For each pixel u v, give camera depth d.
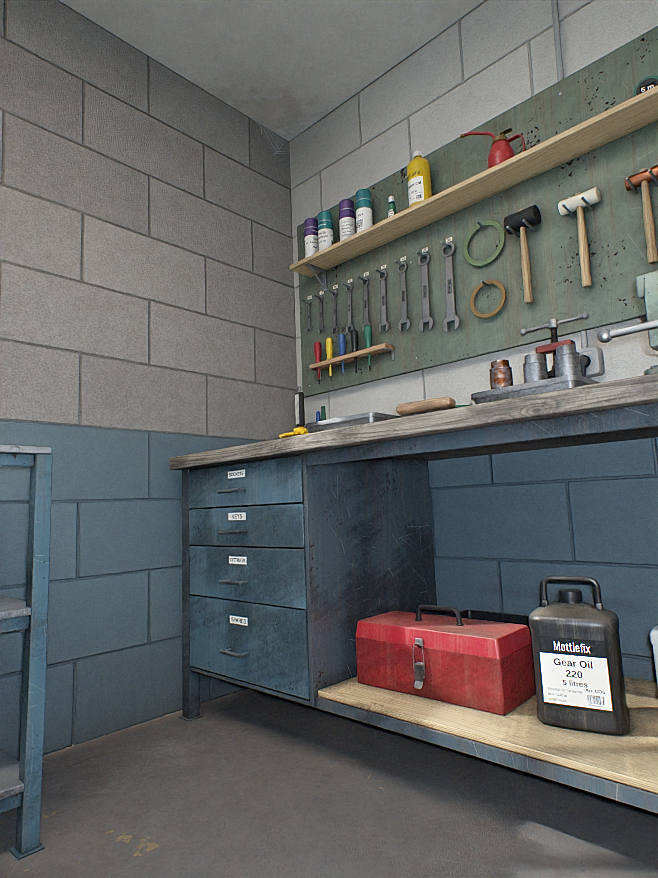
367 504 1.794
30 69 1.910
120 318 2.033
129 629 1.925
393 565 1.853
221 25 2.129
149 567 2.002
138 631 1.947
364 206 2.242
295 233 2.719
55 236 1.900
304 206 2.686
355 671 1.666
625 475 1.639
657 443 1.588
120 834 1.258
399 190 2.242
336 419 1.560
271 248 2.620
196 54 2.256
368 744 1.669
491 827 1.226
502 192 1.929
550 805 1.306
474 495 1.967
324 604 1.606
